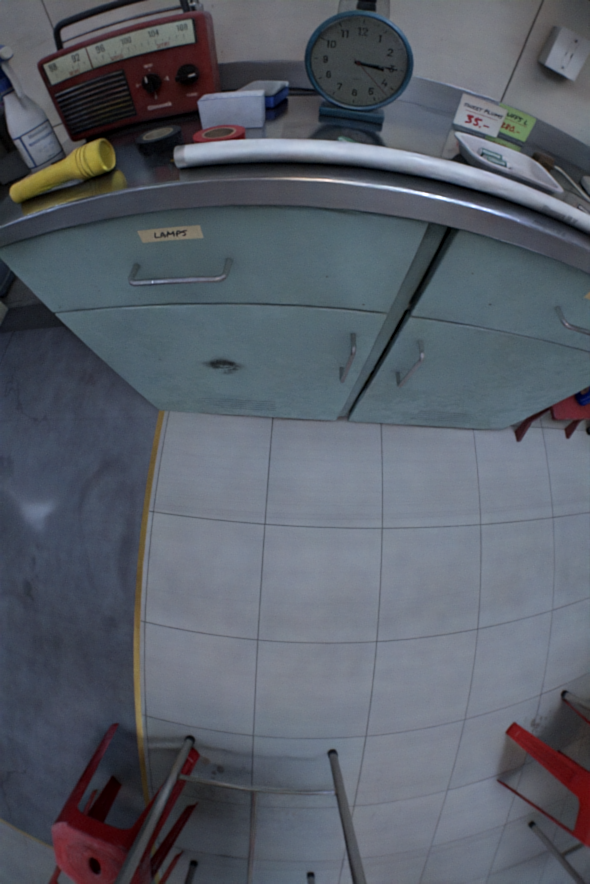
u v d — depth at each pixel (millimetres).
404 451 1016
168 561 881
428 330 472
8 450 984
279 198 259
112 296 418
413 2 190
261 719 703
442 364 576
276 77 352
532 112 314
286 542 913
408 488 973
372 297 411
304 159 237
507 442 1029
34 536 876
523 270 307
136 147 279
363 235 307
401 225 286
